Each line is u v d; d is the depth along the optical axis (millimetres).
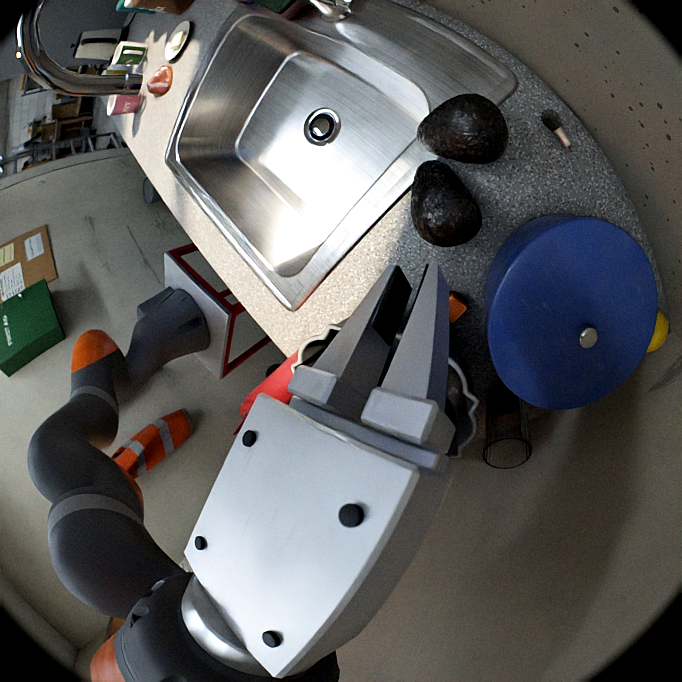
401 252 300
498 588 126
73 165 1160
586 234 123
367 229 303
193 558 58
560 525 137
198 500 932
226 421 1268
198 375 1304
